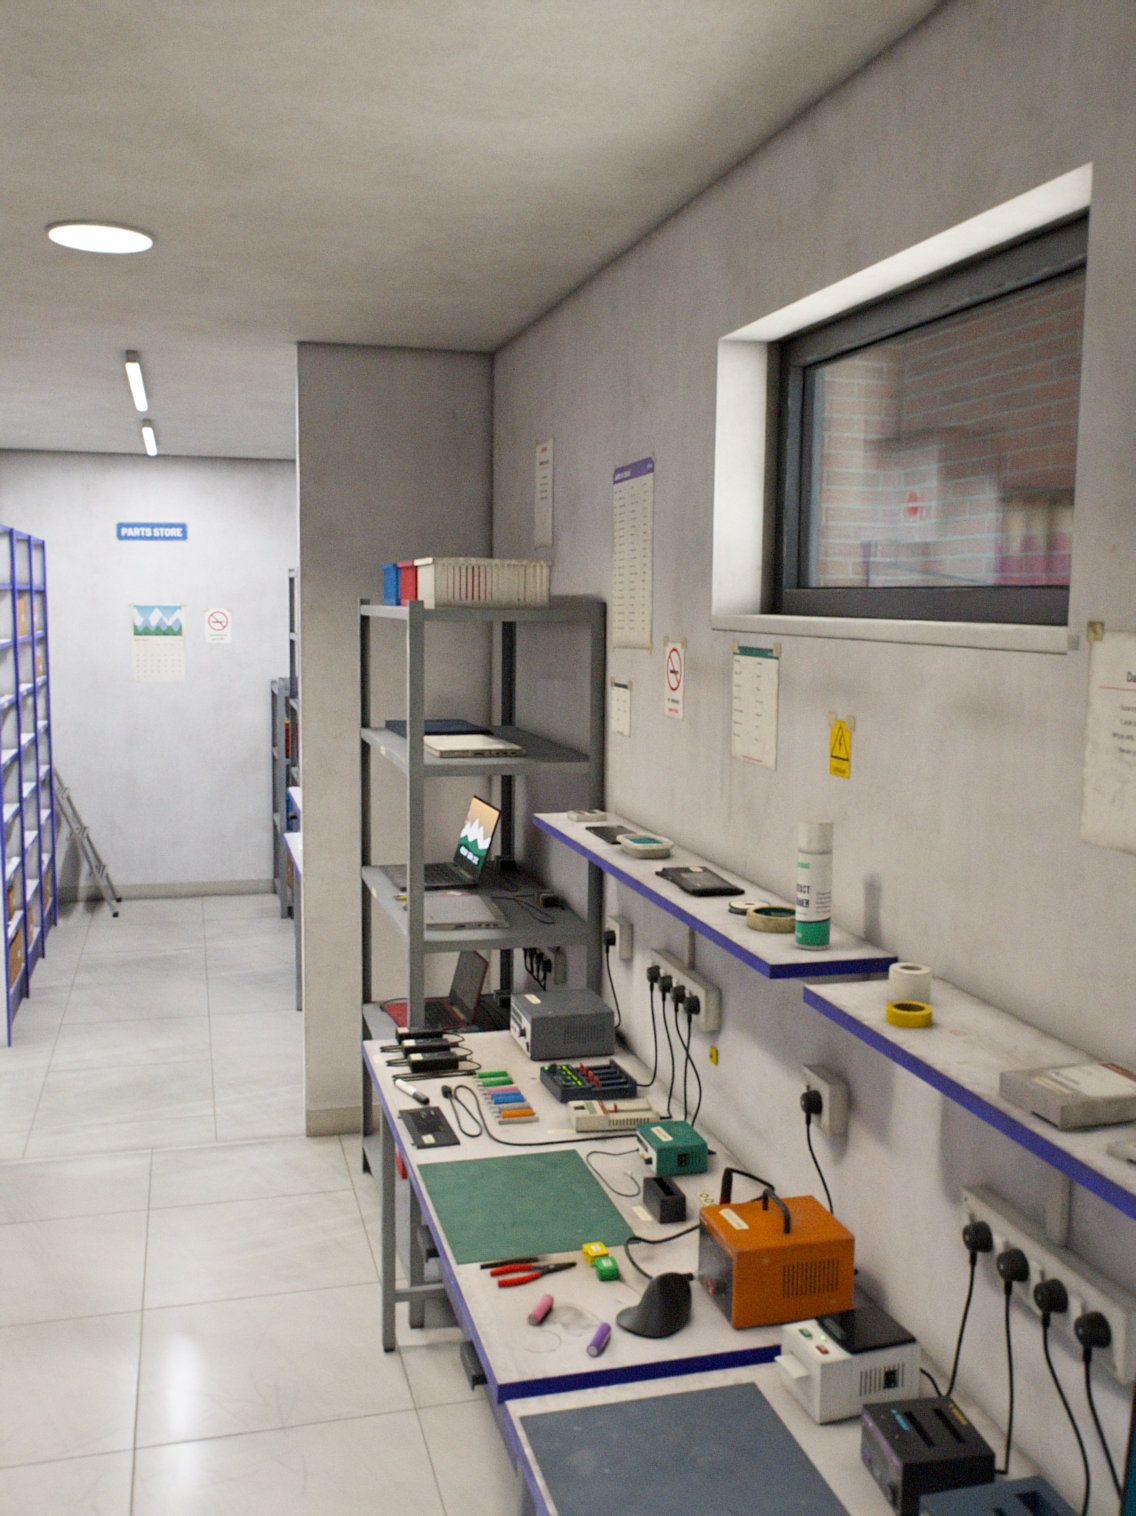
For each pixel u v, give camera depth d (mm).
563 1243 2282
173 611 8160
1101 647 1558
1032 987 1701
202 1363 3304
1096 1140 1336
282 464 8230
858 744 2131
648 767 3105
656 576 3027
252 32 1980
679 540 2882
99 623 8059
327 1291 3655
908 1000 1767
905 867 1998
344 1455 2959
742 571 2719
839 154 2154
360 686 4212
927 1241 1958
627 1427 1778
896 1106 2037
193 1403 3141
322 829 4587
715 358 2669
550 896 3760
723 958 2689
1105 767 1556
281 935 7460
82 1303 3577
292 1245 3910
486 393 4568
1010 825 1740
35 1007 6116
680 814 2909
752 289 2490
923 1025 1681
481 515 4609
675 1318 2009
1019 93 1692
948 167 1850
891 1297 2063
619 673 3299
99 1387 3200
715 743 2708
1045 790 1668
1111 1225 1563
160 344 4477
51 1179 4327
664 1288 2016
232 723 8323
